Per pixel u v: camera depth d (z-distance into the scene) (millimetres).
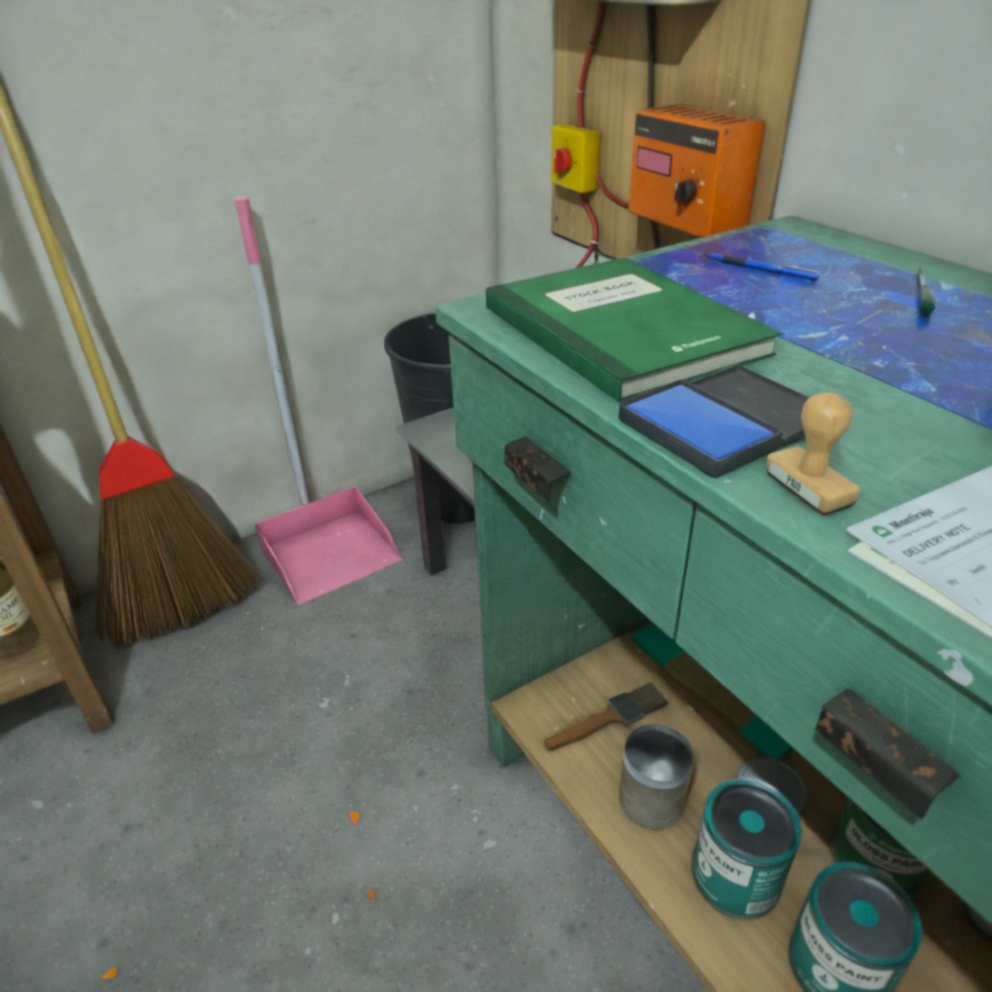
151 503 1463
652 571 680
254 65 1364
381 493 1956
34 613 1212
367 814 1236
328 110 1465
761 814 932
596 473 705
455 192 1685
